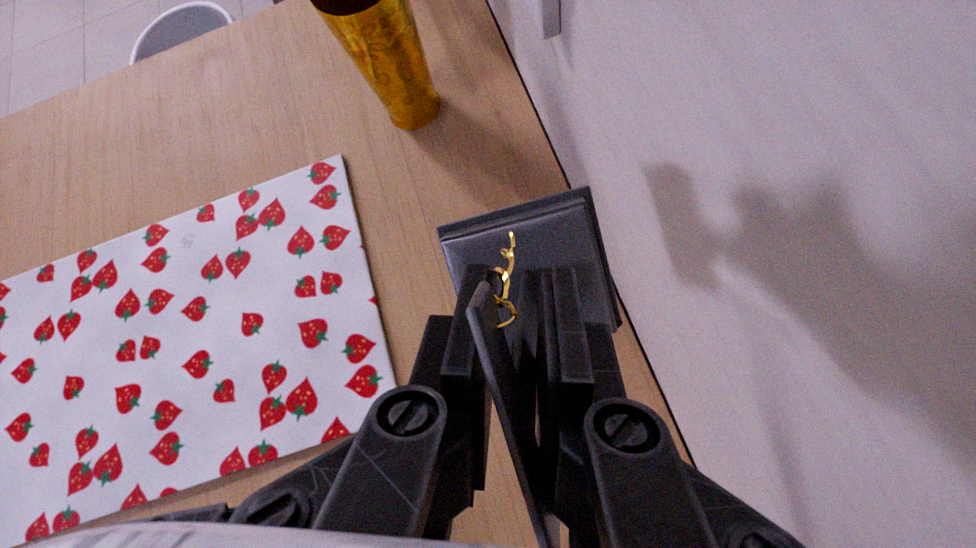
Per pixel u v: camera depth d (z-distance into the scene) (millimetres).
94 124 528
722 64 128
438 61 470
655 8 153
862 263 104
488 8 480
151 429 396
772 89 112
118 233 474
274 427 378
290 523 63
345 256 415
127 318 435
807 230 118
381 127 457
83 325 441
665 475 64
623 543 56
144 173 492
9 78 1774
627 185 249
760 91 117
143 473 386
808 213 116
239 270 430
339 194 436
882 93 84
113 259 459
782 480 189
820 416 144
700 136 154
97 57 1723
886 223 94
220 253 439
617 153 246
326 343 392
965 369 88
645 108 190
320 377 384
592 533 75
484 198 413
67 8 1844
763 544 60
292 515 63
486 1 497
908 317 97
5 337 453
